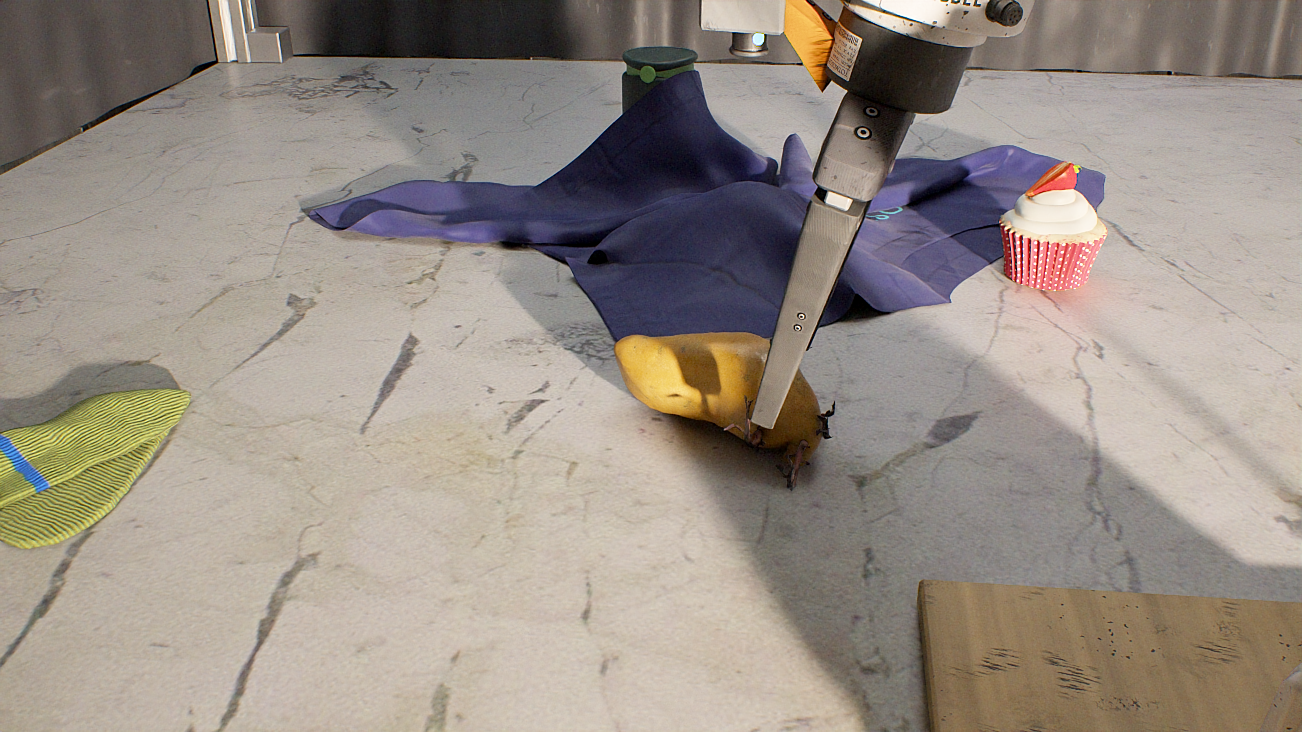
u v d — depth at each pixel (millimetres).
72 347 729
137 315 770
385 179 1015
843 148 465
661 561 530
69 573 524
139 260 856
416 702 451
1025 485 582
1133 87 1281
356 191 988
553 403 660
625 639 483
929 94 482
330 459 609
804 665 468
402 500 575
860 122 473
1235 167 1030
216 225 919
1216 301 776
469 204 934
